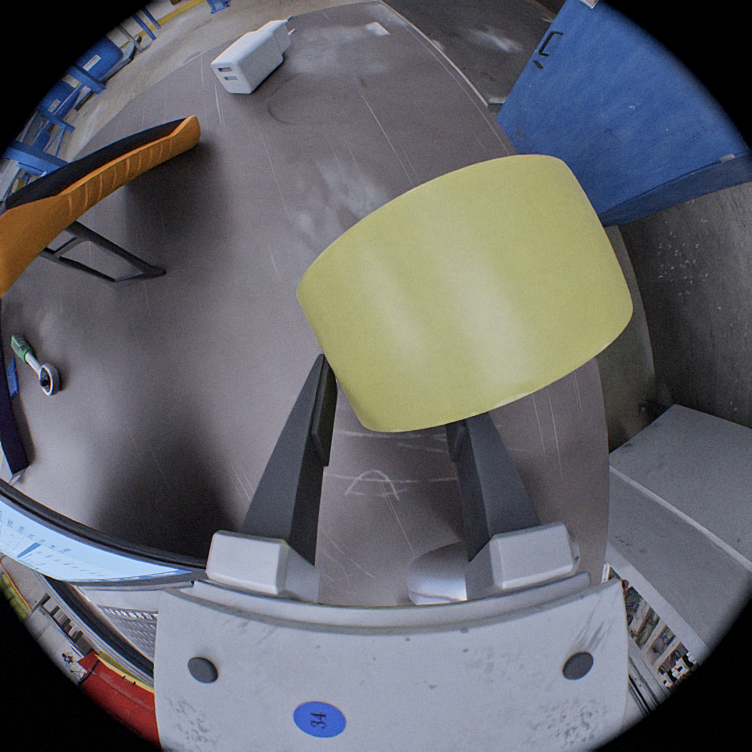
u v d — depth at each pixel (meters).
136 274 0.147
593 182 0.541
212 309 0.163
